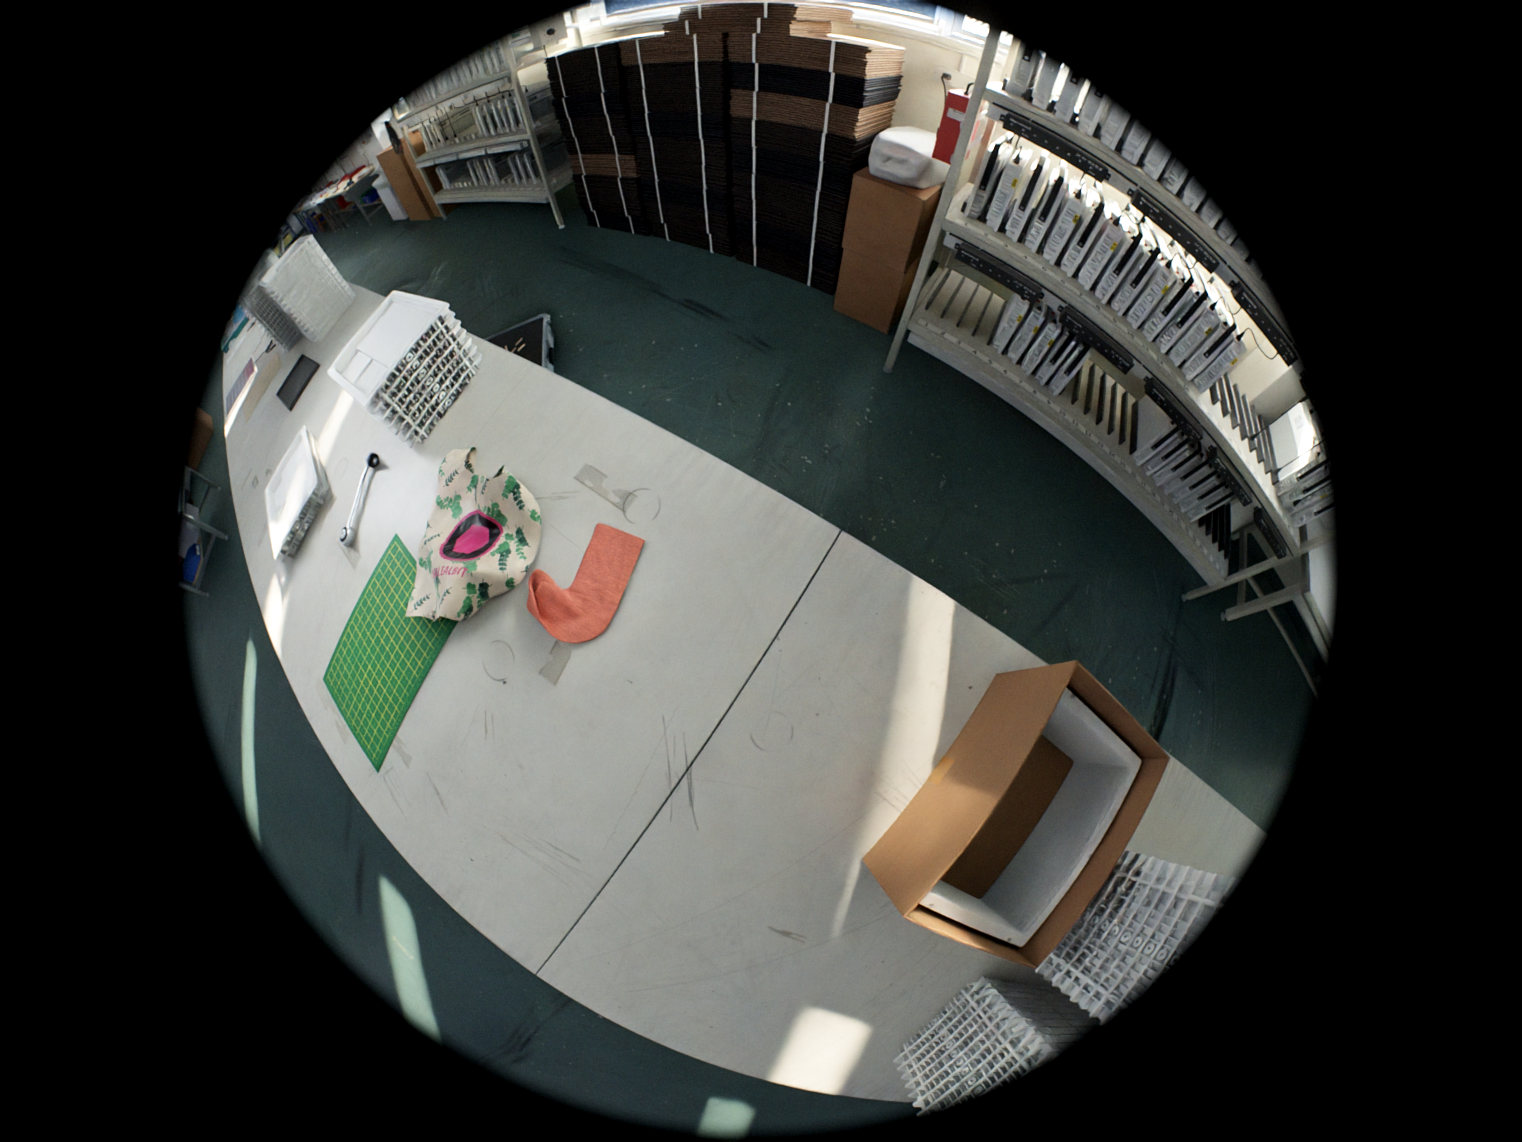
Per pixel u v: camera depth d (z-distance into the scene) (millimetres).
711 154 1334
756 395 1692
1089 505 1587
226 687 1228
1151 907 303
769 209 1538
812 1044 478
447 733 665
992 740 557
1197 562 1228
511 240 2125
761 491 796
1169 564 1514
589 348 1777
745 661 717
